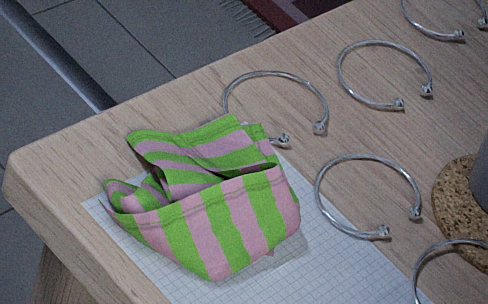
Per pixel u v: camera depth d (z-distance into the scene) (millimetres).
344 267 671
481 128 784
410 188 728
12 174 660
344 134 745
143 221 621
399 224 705
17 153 663
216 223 634
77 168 667
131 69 1841
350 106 764
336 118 753
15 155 661
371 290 665
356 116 759
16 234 1572
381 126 759
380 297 663
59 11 1886
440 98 794
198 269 629
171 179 641
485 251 701
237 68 759
